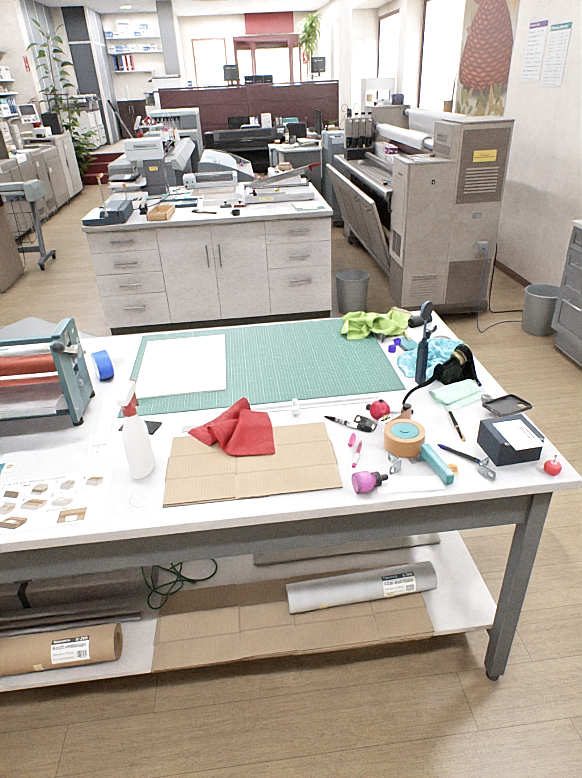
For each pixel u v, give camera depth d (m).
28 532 1.204
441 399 1.585
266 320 4.421
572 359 3.658
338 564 1.934
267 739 1.637
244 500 1.265
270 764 1.577
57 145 8.910
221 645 1.661
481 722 1.654
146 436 1.333
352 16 9.494
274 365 1.847
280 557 1.961
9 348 2.068
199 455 1.413
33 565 1.289
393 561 1.935
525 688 1.738
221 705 1.732
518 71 4.682
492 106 5.185
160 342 2.038
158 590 1.868
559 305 3.650
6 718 1.725
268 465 1.364
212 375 1.792
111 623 1.758
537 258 4.652
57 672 1.622
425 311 1.568
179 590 1.864
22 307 4.985
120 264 3.955
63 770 1.587
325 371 1.794
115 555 1.302
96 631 1.622
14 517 1.247
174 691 1.779
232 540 1.321
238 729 1.666
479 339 3.989
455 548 1.976
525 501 1.365
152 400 1.677
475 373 1.677
